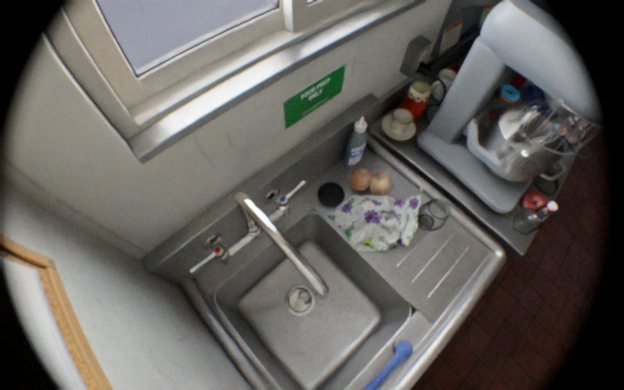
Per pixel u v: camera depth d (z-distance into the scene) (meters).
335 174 0.923
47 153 0.304
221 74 0.474
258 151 0.643
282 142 0.689
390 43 0.717
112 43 0.344
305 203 0.877
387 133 0.938
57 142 0.306
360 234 0.790
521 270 1.623
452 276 0.767
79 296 0.294
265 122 0.586
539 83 0.553
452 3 0.789
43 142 0.291
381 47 0.700
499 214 0.823
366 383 0.648
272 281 1.033
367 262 0.792
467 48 1.164
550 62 0.498
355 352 0.901
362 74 0.732
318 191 0.883
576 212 1.812
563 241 1.708
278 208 0.715
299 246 1.076
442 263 0.784
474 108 0.742
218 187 0.630
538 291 1.558
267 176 0.695
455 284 0.757
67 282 0.289
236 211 0.675
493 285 1.585
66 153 0.325
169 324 0.489
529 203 0.818
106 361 0.256
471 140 0.749
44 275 0.239
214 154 0.543
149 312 0.448
